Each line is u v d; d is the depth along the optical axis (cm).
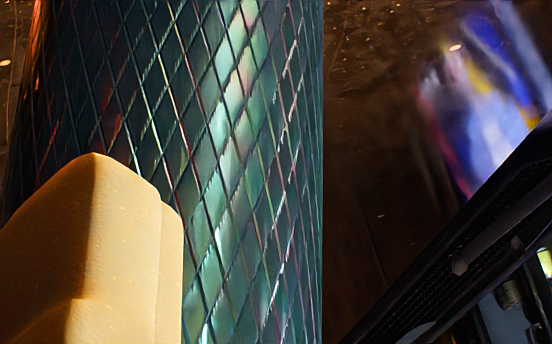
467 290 126.6
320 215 17.0
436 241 108.9
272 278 15.2
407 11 60.7
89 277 11.8
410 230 97.8
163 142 15.6
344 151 76.5
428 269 115.5
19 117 17.1
